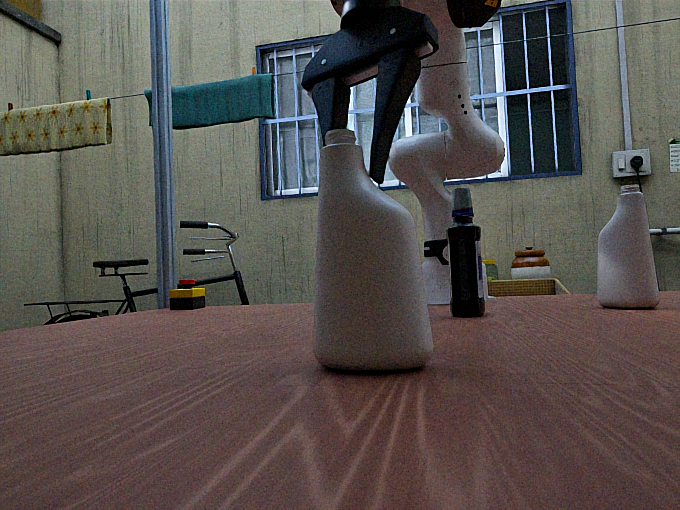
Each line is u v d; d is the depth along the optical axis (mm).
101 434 257
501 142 1059
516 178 2346
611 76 2261
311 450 220
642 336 501
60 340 700
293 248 2584
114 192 2839
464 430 237
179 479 194
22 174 2658
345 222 386
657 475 179
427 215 1086
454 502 165
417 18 424
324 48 490
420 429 242
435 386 328
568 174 2294
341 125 465
